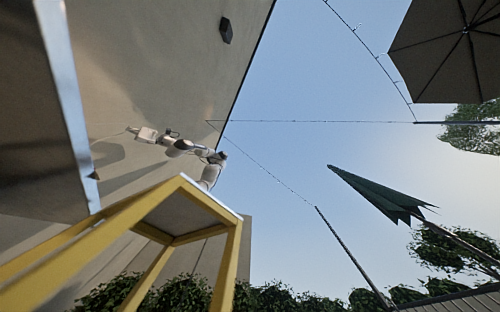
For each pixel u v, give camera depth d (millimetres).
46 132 275
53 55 212
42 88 231
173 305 1104
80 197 383
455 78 1365
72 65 236
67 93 247
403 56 1229
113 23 563
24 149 297
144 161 1202
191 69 1187
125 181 1099
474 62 1338
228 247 363
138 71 759
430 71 1345
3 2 176
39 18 186
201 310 1208
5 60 210
